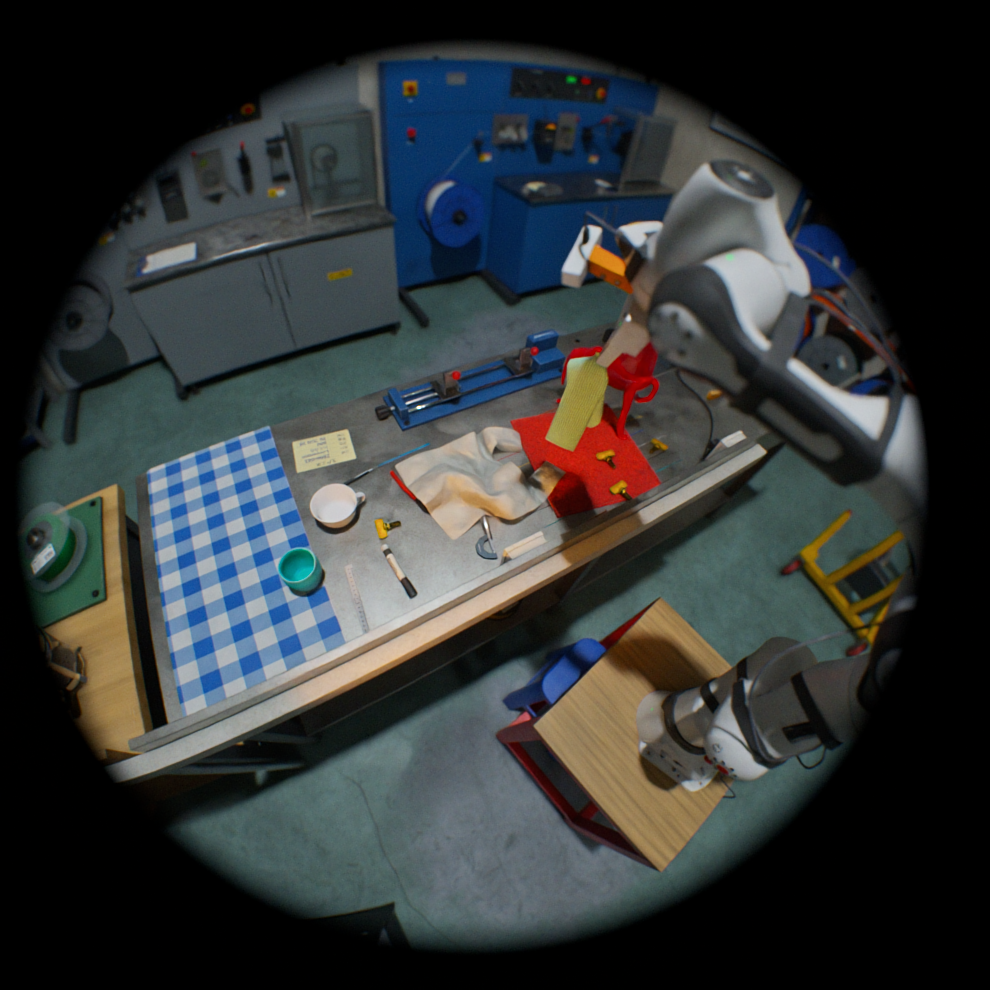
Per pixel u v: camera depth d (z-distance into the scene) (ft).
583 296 10.292
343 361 8.201
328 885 3.634
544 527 3.080
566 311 9.805
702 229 1.151
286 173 6.432
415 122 6.743
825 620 5.666
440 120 6.905
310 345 7.953
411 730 4.625
